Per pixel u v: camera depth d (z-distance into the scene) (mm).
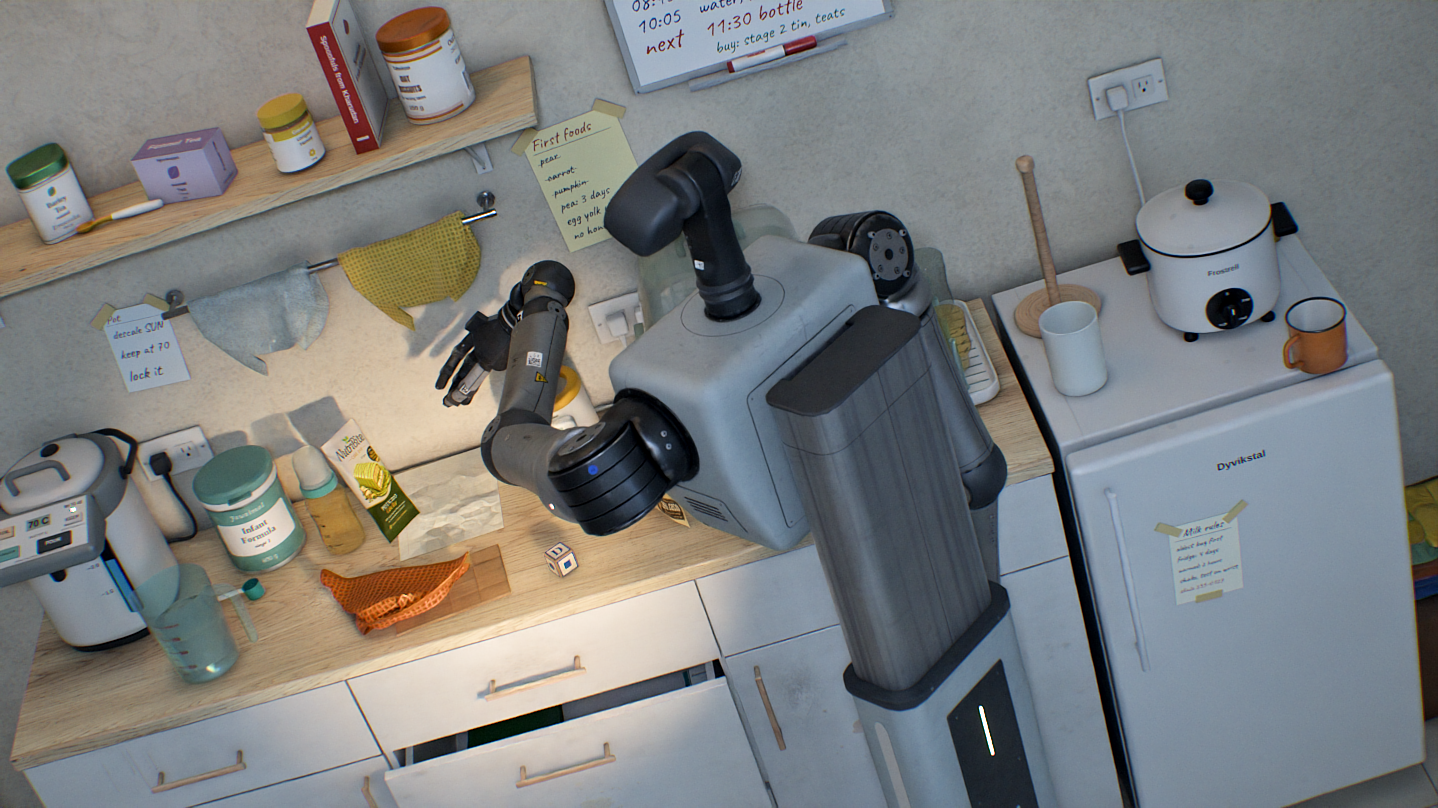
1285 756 3267
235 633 3139
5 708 3573
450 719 3078
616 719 3041
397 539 3226
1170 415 2961
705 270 2403
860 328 2400
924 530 2461
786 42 3064
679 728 3063
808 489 2378
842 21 3058
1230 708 3195
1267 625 3112
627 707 3043
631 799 3129
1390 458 2969
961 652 2543
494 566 3091
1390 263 3405
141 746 3043
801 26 3055
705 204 2341
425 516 3255
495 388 3337
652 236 2337
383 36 2893
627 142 3133
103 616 3148
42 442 3294
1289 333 2929
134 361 3234
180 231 2905
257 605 3183
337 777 3115
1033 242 3306
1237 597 3074
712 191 2345
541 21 3016
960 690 2563
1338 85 3215
